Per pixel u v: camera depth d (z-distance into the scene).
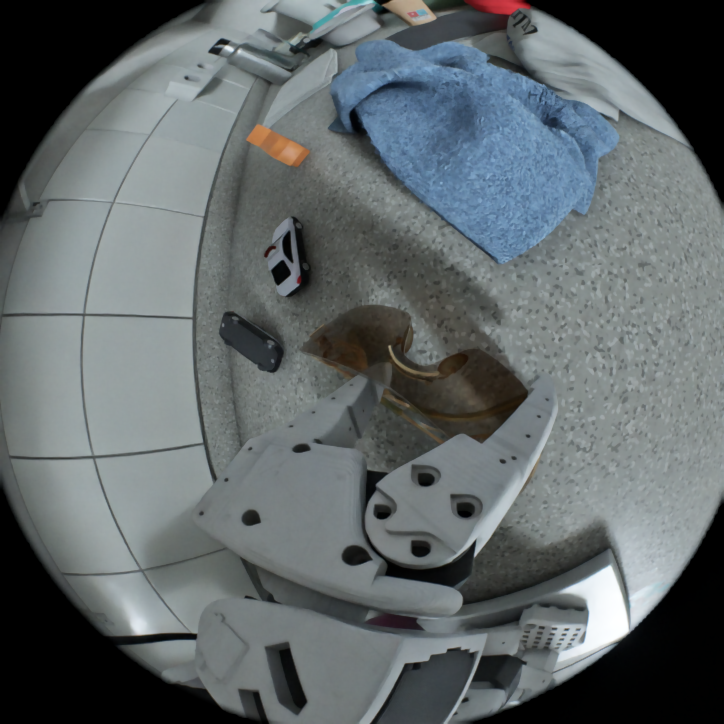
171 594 0.129
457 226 0.105
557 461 0.094
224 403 0.275
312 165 0.205
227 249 0.298
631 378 0.071
